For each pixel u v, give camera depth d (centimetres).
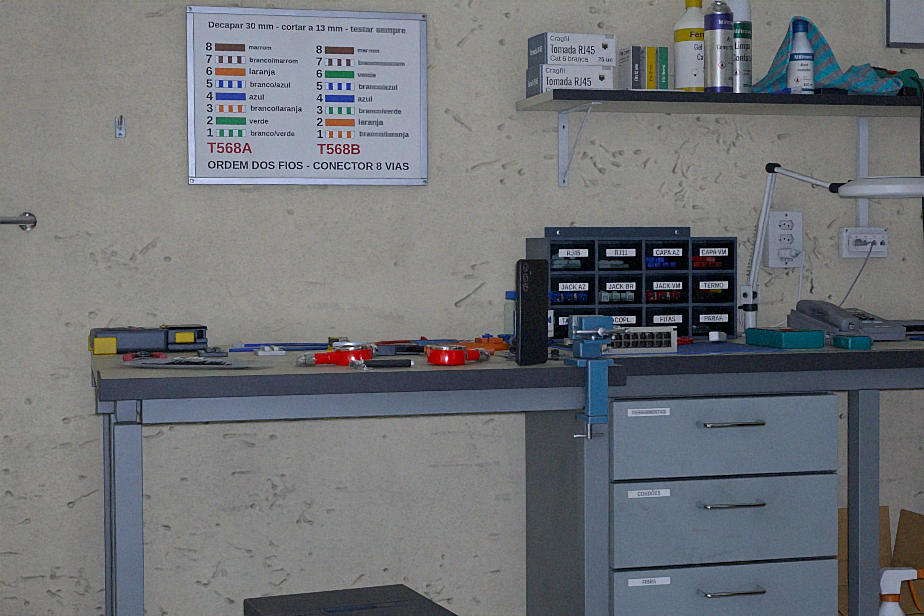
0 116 289.9
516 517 317.7
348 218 307.0
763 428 268.5
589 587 245.7
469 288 313.7
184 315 299.6
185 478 300.6
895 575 282.4
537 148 316.3
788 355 268.4
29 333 292.5
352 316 307.8
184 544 301.0
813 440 271.0
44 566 294.5
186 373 232.4
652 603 264.4
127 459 227.1
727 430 266.9
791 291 331.5
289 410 233.4
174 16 297.3
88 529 296.3
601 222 320.3
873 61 334.6
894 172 336.7
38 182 292.0
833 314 302.0
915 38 336.3
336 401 235.1
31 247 292.1
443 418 313.2
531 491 307.7
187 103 297.2
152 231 297.6
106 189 295.2
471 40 312.1
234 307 301.9
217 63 298.5
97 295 295.4
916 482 340.5
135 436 227.3
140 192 296.8
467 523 315.1
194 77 297.5
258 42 300.4
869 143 335.0
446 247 312.2
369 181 306.4
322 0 304.4
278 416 233.0
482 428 315.3
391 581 311.5
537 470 303.6
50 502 294.4
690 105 305.5
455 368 239.0
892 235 337.1
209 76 298.2
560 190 317.9
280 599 273.7
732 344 291.2
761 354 267.2
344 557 309.0
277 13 300.8
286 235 304.0
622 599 263.0
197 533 301.5
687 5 316.1
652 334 269.8
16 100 290.6
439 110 311.0
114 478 227.8
